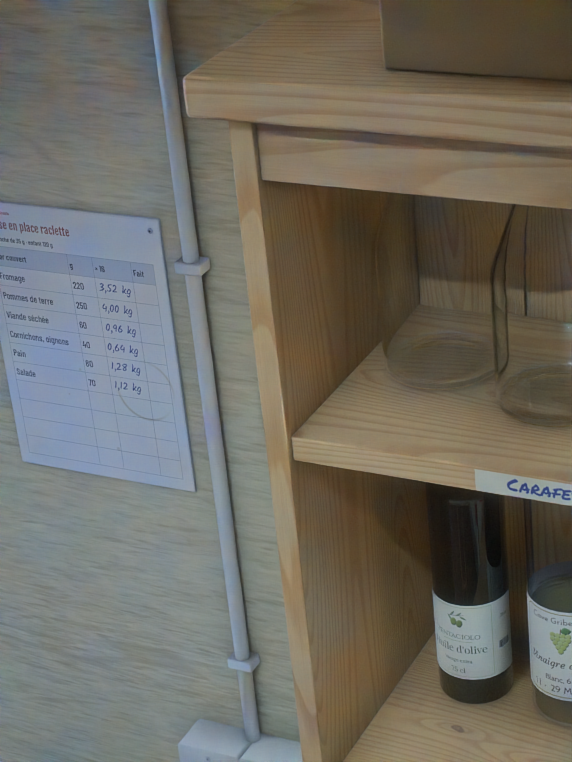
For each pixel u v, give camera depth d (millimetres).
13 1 1786
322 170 1393
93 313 1907
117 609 2088
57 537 2080
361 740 1720
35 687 2207
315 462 1521
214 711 2091
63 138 1832
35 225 1890
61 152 1840
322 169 1393
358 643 1696
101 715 2177
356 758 1699
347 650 1677
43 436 2015
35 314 1943
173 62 1724
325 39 1421
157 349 1891
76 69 1788
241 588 1978
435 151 1344
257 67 1378
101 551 2059
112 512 2025
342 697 1680
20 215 1893
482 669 1727
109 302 1891
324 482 1589
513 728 1714
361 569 1681
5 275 1937
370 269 1617
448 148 1338
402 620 1782
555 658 1673
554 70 1288
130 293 1874
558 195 1316
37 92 1821
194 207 1798
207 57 1717
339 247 1557
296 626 1601
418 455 1475
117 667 2129
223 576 1994
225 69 1381
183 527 1989
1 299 1954
